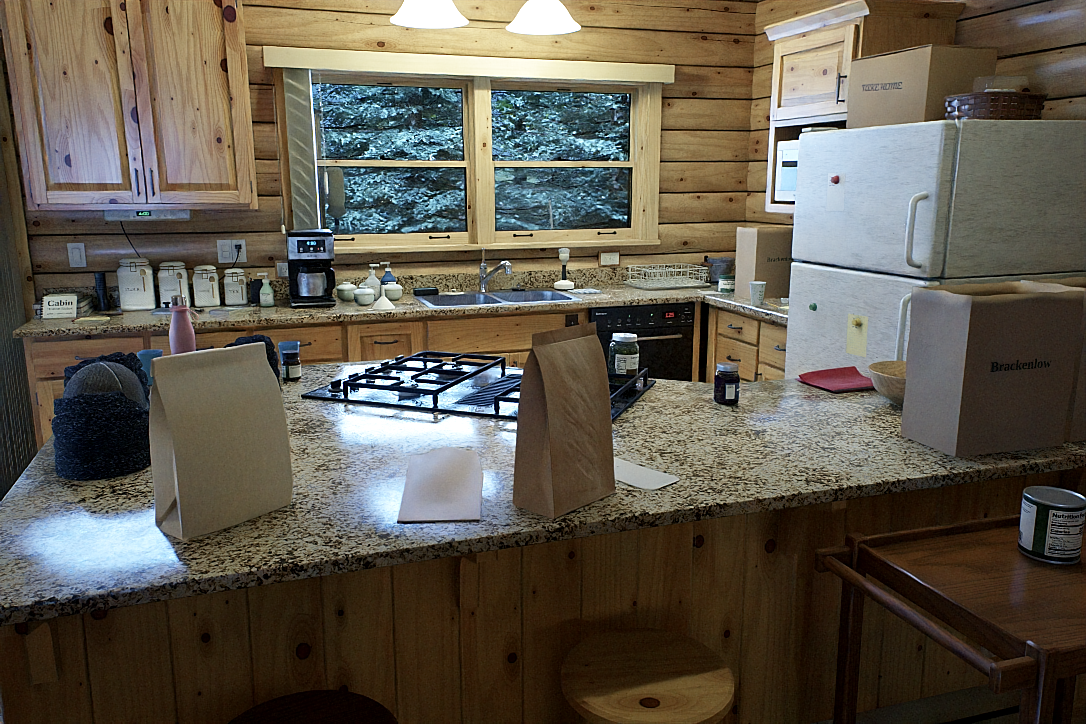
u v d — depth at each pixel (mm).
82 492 1715
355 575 1669
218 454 1507
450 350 4179
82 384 1947
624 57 4808
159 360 1468
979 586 1556
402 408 2322
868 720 2160
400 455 1927
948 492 2128
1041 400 1949
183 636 1585
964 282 2882
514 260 4841
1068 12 3172
